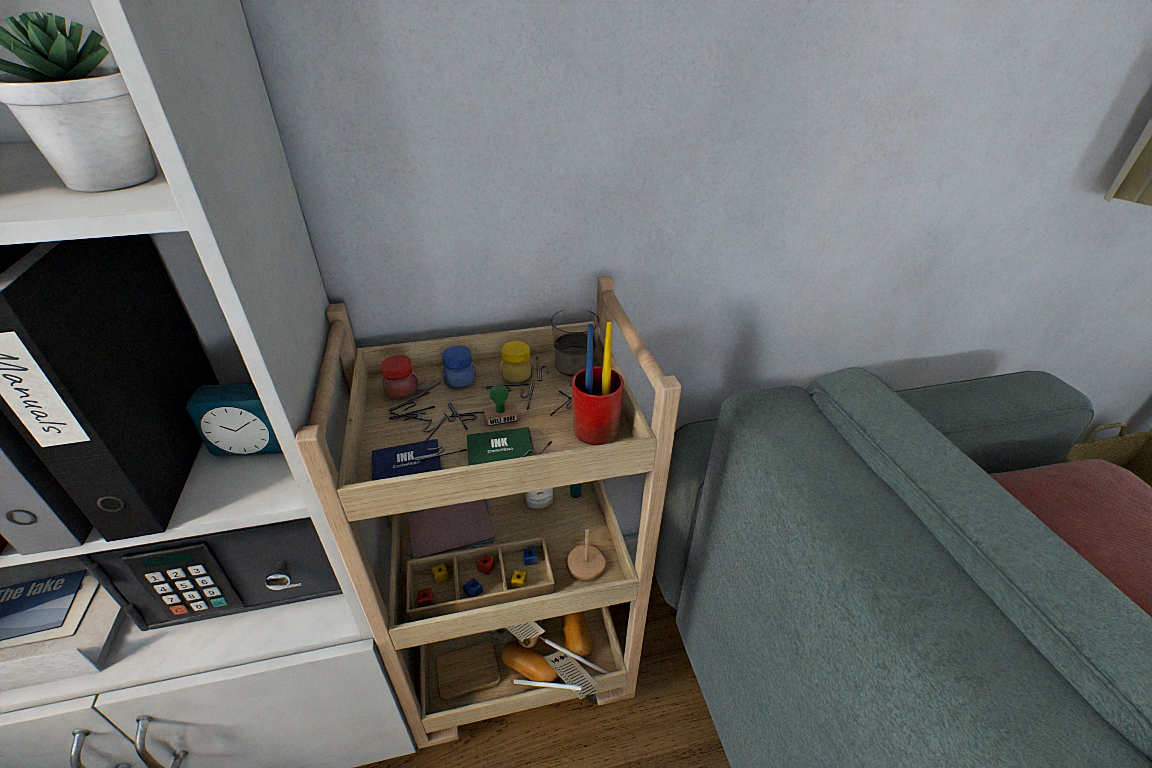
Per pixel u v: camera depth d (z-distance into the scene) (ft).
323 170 2.516
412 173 2.606
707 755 3.748
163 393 2.311
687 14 2.466
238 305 1.680
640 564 2.913
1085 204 3.609
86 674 2.630
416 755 3.750
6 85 1.442
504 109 2.531
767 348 3.745
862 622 1.891
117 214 1.511
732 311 3.496
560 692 3.555
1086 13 2.859
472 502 3.599
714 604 3.132
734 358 3.733
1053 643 1.696
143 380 2.180
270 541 2.628
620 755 3.748
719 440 2.817
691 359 3.656
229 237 1.657
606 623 3.934
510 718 3.933
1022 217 3.558
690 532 3.496
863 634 1.883
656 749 3.776
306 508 2.280
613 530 3.315
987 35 2.814
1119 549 2.849
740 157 2.910
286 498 2.316
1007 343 4.253
